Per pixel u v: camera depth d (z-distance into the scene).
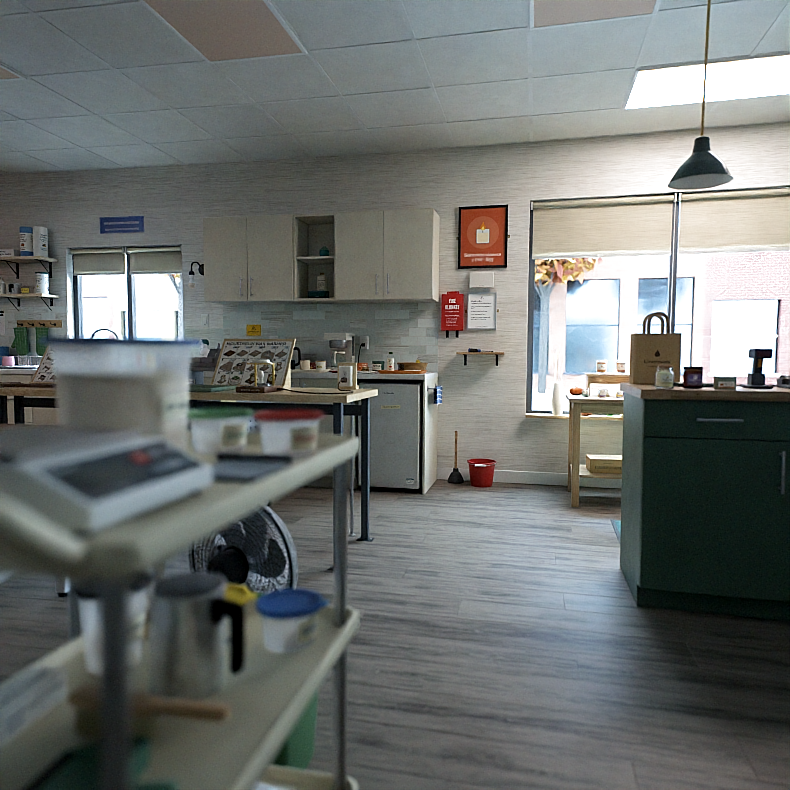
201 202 5.651
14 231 6.085
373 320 5.358
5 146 5.264
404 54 3.579
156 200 5.745
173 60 3.686
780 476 2.453
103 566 0.535
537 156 5.002
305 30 3.329
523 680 2.044
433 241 4.916
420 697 1.939
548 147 4.980
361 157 5.311
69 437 0.771
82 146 5.230
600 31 3.336
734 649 2.284
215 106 4.337
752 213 4.749
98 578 0.537
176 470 0.779
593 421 5.022
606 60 3.656
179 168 5.678
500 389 5.167
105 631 0.563
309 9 3.131
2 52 3.644
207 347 5.709
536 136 4.892
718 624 2.491
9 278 6.127
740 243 4.777
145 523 0.680
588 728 1.791
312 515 4.098
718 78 3.877
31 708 0.917
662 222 4.885
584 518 4.066
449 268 5.202
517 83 3.951
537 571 3.064
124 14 3.208
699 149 2.684
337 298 5.083
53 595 2.755
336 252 5.063
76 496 0.622
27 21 3.302
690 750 1.704
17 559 0.551
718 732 1.787
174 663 0.957
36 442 0.728
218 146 5.170
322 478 4.958
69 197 5.936
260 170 5.513
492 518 4.046
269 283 5.202
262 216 5.182
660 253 4.892
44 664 1.060
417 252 4.920
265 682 1.025
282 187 5.478
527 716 1.844
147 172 5.748
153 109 4.418
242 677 1.041
